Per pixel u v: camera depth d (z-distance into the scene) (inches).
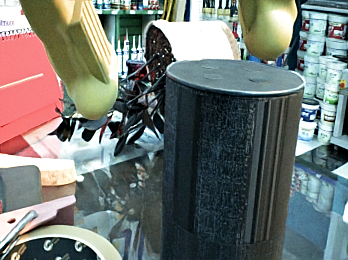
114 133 19.60
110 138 20.76
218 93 7.43
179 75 8.38
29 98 22.46
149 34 21.64
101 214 15.69
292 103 7.77
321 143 150.13
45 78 23.96
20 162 16.91
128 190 17.60
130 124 19.30
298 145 146.94
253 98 7.34
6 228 9.22
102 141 22.69
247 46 5.88
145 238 14.38
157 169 19.74
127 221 15.33
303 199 17.76
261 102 7.38
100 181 18.24
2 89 20.58
